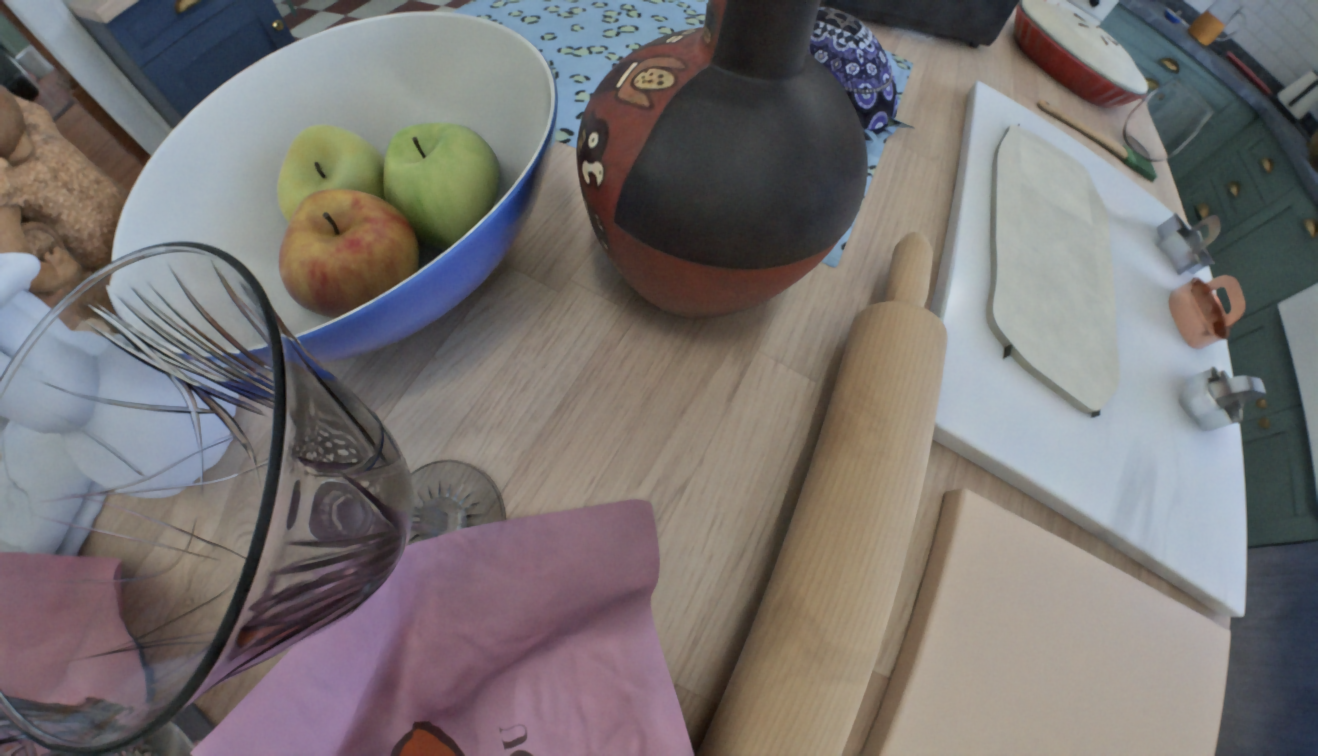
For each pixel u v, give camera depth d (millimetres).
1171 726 153
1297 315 694
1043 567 193
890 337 202
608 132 151
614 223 166
